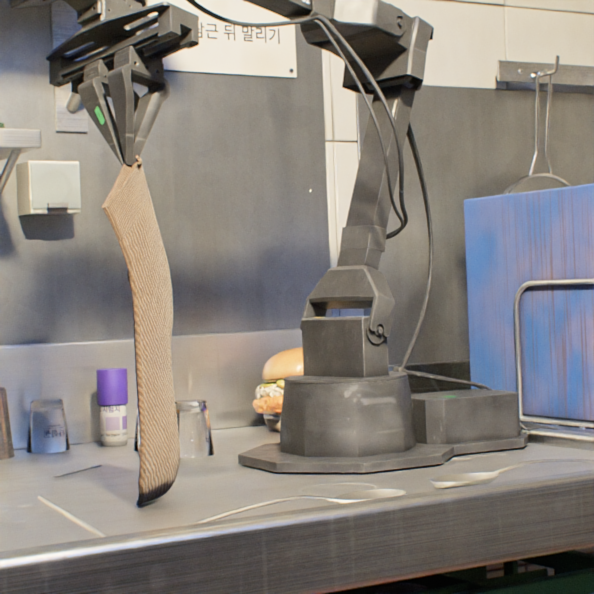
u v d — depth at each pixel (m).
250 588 0.922
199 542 0.902
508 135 1.953
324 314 1.384
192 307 1.685
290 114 1.764
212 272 1.701
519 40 1.967
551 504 1.062
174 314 1.672
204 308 1.694
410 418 1.325
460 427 1.353
